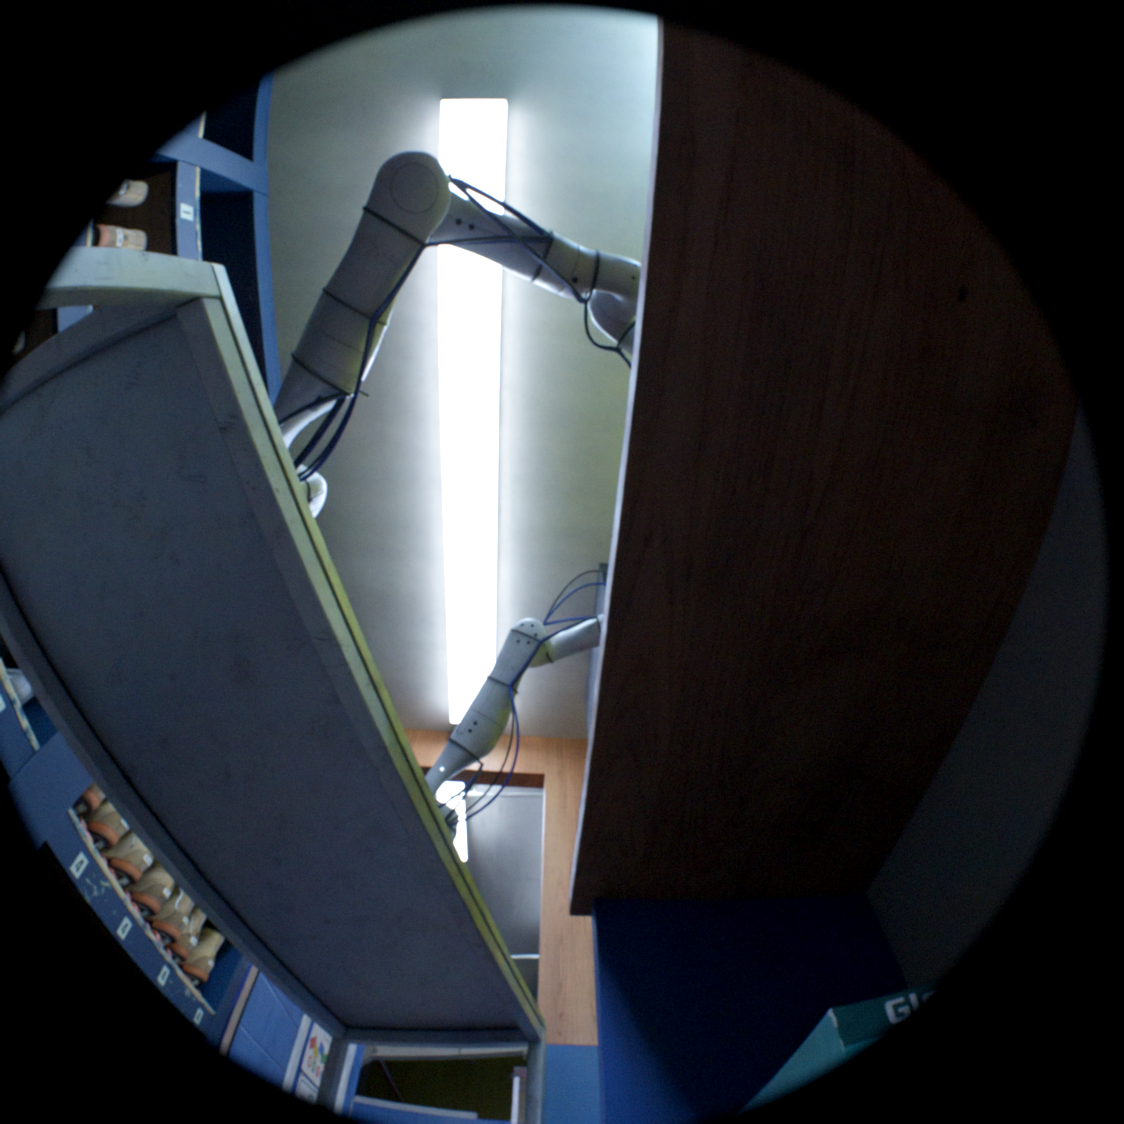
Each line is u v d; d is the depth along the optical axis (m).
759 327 0.353
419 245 0.556
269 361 1.483
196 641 0.432
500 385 1.793
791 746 0.517
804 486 0.402
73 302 0.209
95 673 0.455
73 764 0.828
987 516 0.405
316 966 0.673
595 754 0.527
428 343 1.739
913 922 0.524
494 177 1.458
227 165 1.107
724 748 0.520
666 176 0.314
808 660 0.472
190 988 1.106
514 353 1.747
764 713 0.499
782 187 0.313
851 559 0.427
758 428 0.384
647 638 0.466
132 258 0.233
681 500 0.410
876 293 0.338
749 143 0.302
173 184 0.945
